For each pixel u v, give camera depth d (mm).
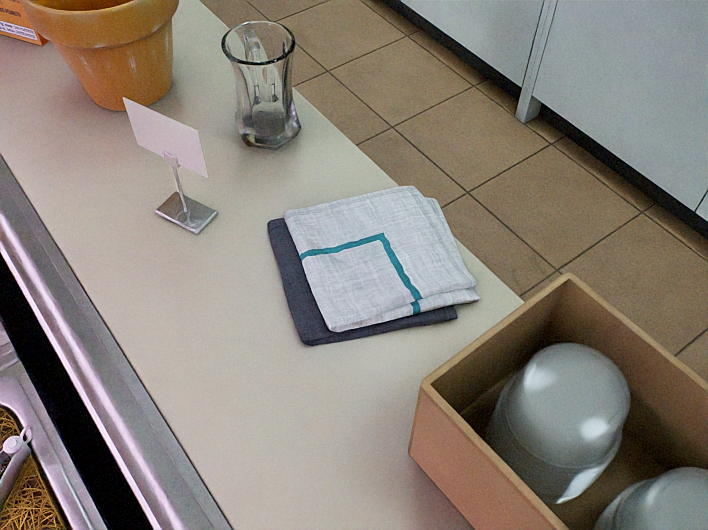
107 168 650
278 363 524
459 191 1766
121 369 518
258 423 494
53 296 558
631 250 1654
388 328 539
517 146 1873
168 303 556
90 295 560
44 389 673
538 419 410
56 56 755
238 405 502
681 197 1604
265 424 493
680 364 408
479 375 460
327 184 640
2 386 597
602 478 464
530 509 362
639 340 423
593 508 451
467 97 1998
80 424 699
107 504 650
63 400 715
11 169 647
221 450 481
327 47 2139
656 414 446
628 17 1489
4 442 547
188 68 744
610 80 1609
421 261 575
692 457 439
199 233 602
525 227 1695
